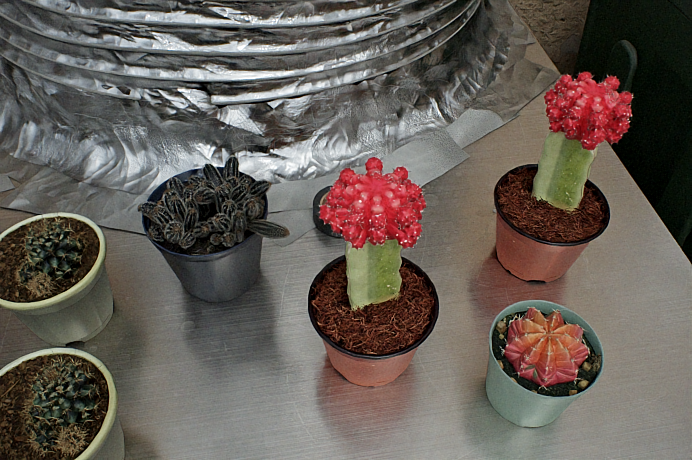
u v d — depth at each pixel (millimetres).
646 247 613
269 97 643
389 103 704
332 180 674
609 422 490
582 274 591
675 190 899
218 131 656
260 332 546
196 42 590
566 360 433
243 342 539
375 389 509
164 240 514
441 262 600
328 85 657
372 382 501
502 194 559
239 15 573
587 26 1108
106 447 419
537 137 727
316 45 615
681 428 487
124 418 491
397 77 702
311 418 492
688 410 497
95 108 657
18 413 408
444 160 697
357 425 488
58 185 668
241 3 565
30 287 464
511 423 490
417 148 711
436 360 528
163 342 539
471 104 767
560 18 1329
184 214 493
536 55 845
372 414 495
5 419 404
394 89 705
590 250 611
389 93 701
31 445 383
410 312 472
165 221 494
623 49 976
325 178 677
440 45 727
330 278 497
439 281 584
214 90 633
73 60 626
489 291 577
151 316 557
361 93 680
